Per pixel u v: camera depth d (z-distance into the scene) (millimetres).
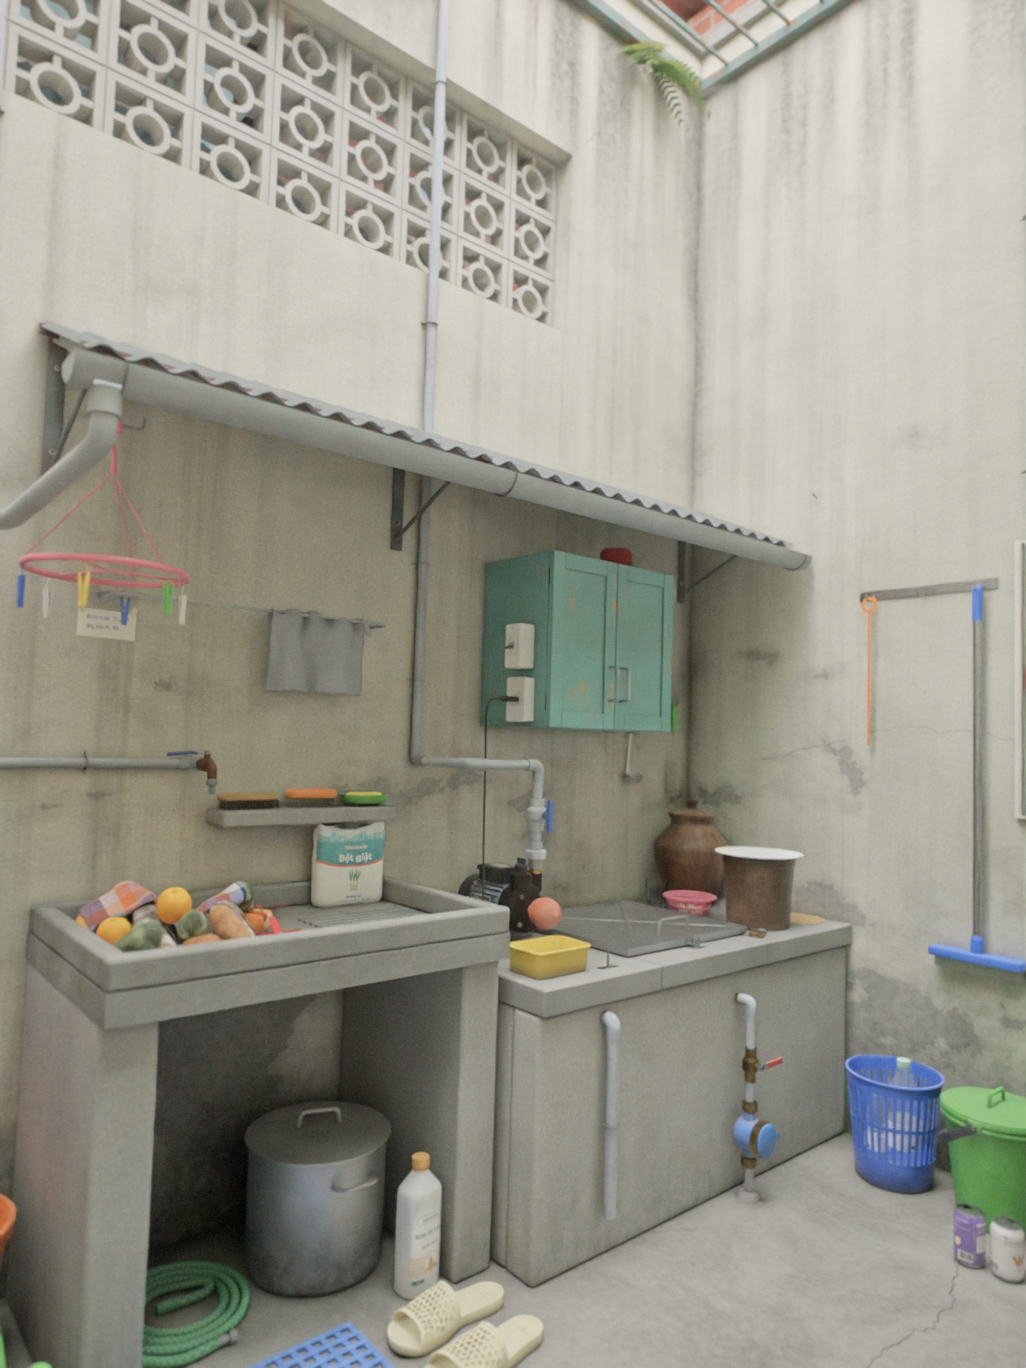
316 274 2345
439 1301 1764
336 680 2222
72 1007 1585
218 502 2159
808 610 2942
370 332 2448
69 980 1609
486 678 2647
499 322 2749
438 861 2552
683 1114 2242
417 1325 1713
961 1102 2276
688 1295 1908
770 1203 2300
